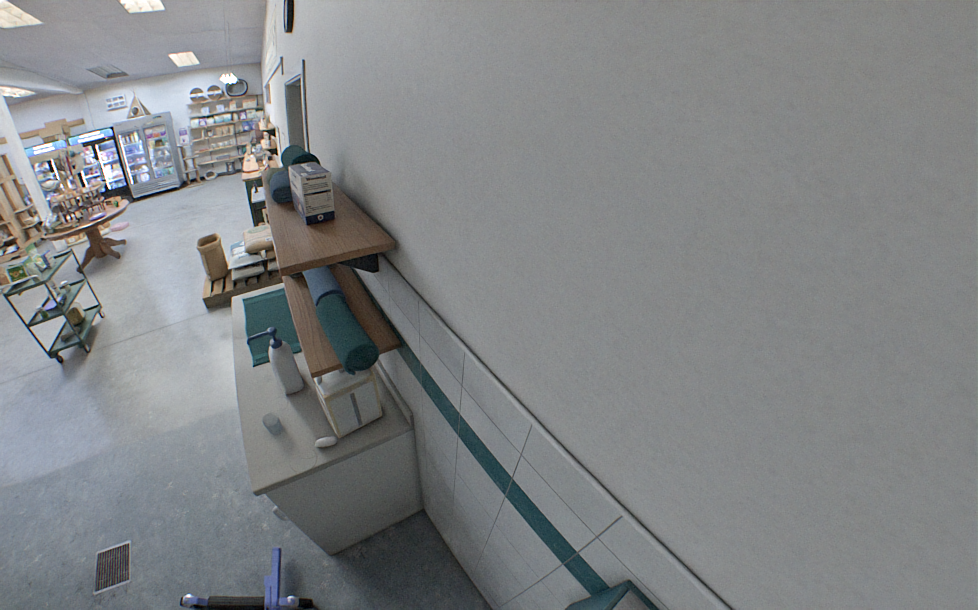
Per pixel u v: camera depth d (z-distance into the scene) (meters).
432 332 0.745
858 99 0.113
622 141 0.272
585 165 0.315
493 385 0.582
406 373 1.031
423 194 0.623
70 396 1.603
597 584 0.481
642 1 0.200
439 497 1.239
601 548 0.446
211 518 1.347
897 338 0.128
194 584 1.037
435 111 0.506
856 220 0.138
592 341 0.379
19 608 0.557
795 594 0.198
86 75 3.422
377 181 0.818
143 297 2.818
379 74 0.646
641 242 0.291
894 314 0.128
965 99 0.066
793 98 0.147
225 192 6.149
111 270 3.180
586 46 0.261
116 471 1.333
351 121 0.888
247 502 1.491
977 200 0.075
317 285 1.024
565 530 0.520
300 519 1.060
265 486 0.859
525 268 0.442
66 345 1.829
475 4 0.350
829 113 0.131
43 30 1.764
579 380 0.415
